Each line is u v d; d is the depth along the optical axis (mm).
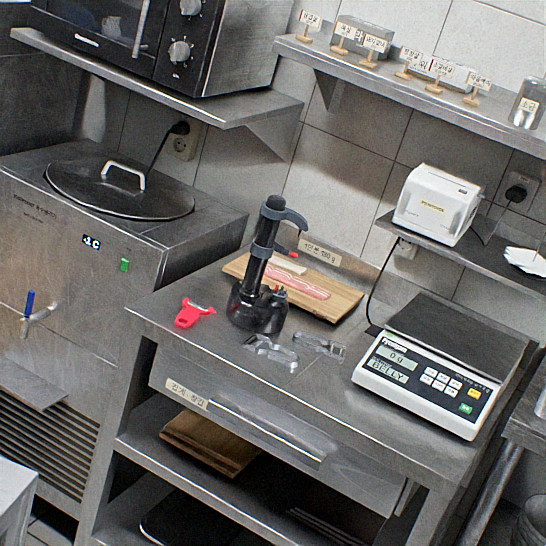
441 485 1673
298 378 1830
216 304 2013
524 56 1976
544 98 1800
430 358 1878
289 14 2146
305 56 1942
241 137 2335
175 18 1889
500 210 2092
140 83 1961
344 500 2009
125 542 2169
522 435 1737
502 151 2053
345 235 2283
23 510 1335
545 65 1962
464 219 1908
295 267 2224
